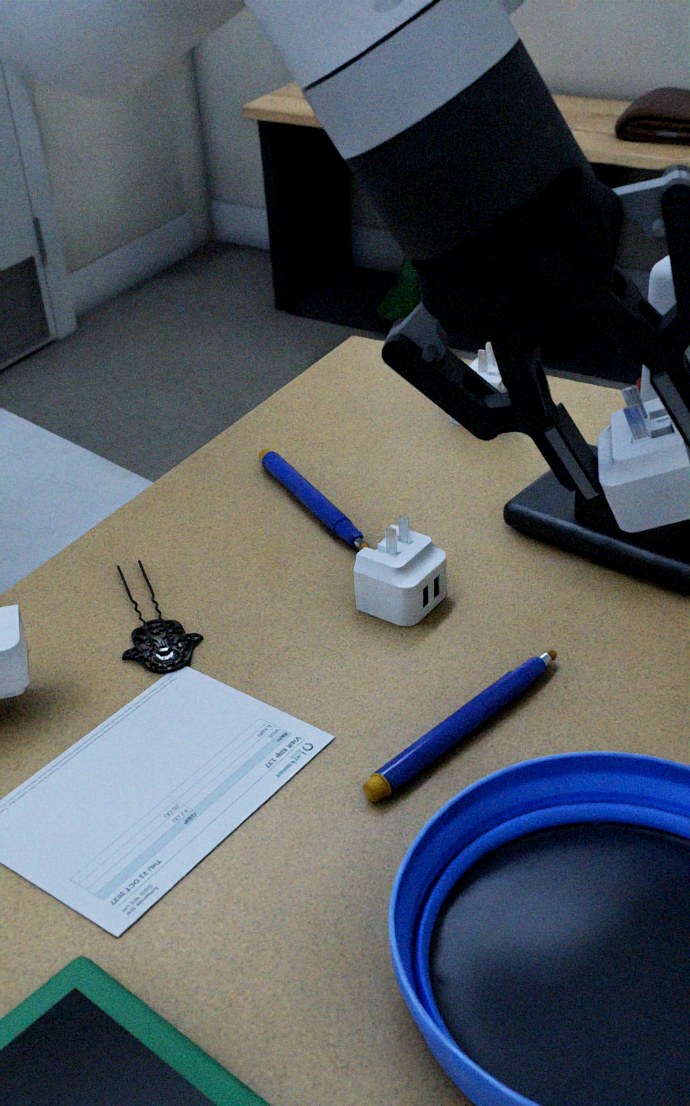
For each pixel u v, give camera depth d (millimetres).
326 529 812
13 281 2692
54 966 547
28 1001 519
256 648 716
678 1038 499
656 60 2532
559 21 2591
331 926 556
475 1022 511
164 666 701
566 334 2651
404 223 481
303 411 944
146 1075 489
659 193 483
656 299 685
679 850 577
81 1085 487
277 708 674
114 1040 502
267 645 718
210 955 547
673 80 2534
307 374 993
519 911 552
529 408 529
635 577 754
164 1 482
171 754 647
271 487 858
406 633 721
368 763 637
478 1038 506
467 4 447
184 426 2500
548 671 688
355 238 3089
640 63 2550
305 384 980
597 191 481
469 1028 509
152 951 550
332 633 724
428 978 522
